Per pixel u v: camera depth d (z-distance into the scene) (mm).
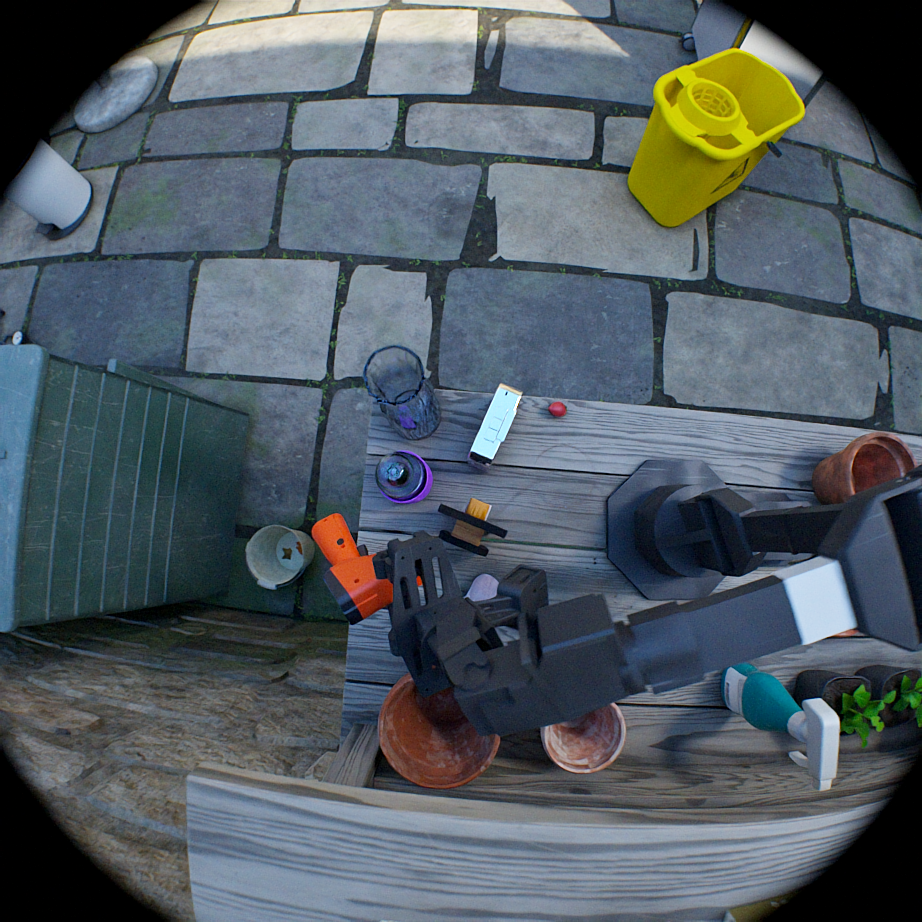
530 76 1677
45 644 953
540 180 1634
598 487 689
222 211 1654
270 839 265
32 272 1660
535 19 1706
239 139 1682
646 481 678
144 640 1093
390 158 1656
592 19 1703
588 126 1651
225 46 1734
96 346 1620
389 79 1689
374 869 262
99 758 578
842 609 254
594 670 272
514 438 698
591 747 603
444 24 1711
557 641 271
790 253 1590
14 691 679
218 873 263
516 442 698
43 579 826
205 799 268
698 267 1593
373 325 1599
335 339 1598
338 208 1642
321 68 1704
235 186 1662
